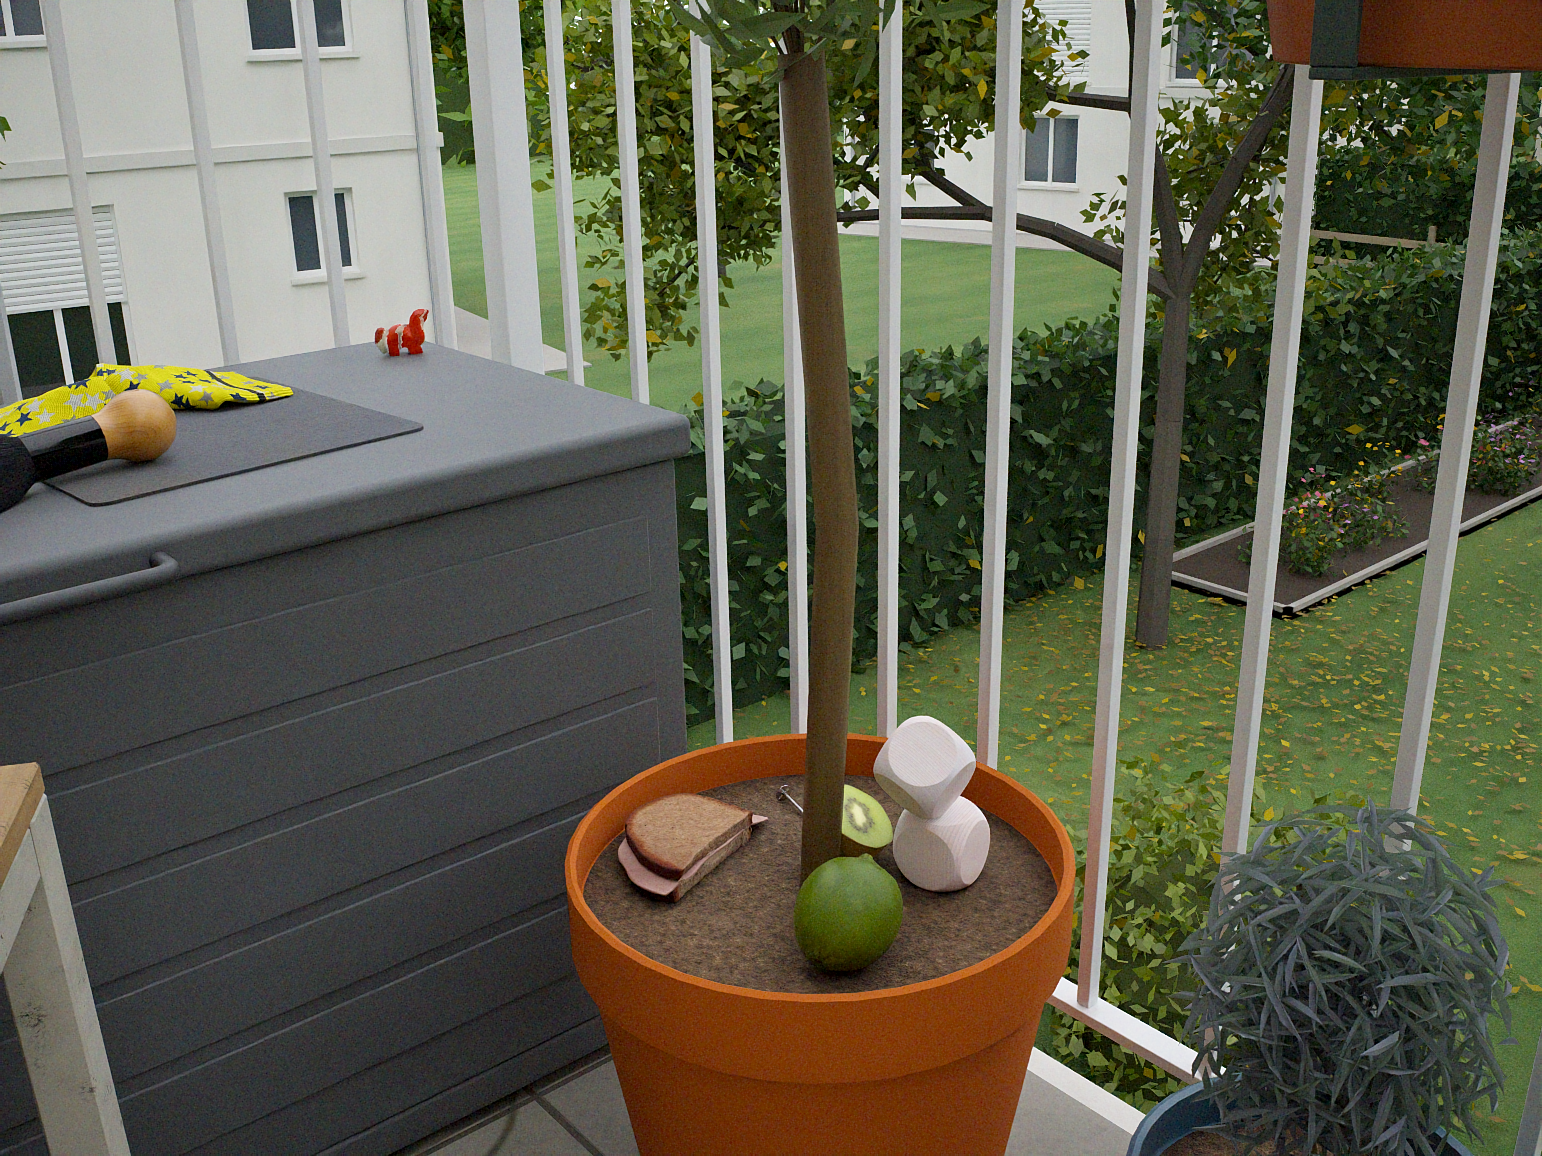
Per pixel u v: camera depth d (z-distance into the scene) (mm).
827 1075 827
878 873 875
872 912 858
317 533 922
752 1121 865
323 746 976
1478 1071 714
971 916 935
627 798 1047
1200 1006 764
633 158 1305
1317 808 788
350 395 1178
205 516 886
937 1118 877
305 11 1299
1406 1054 733
